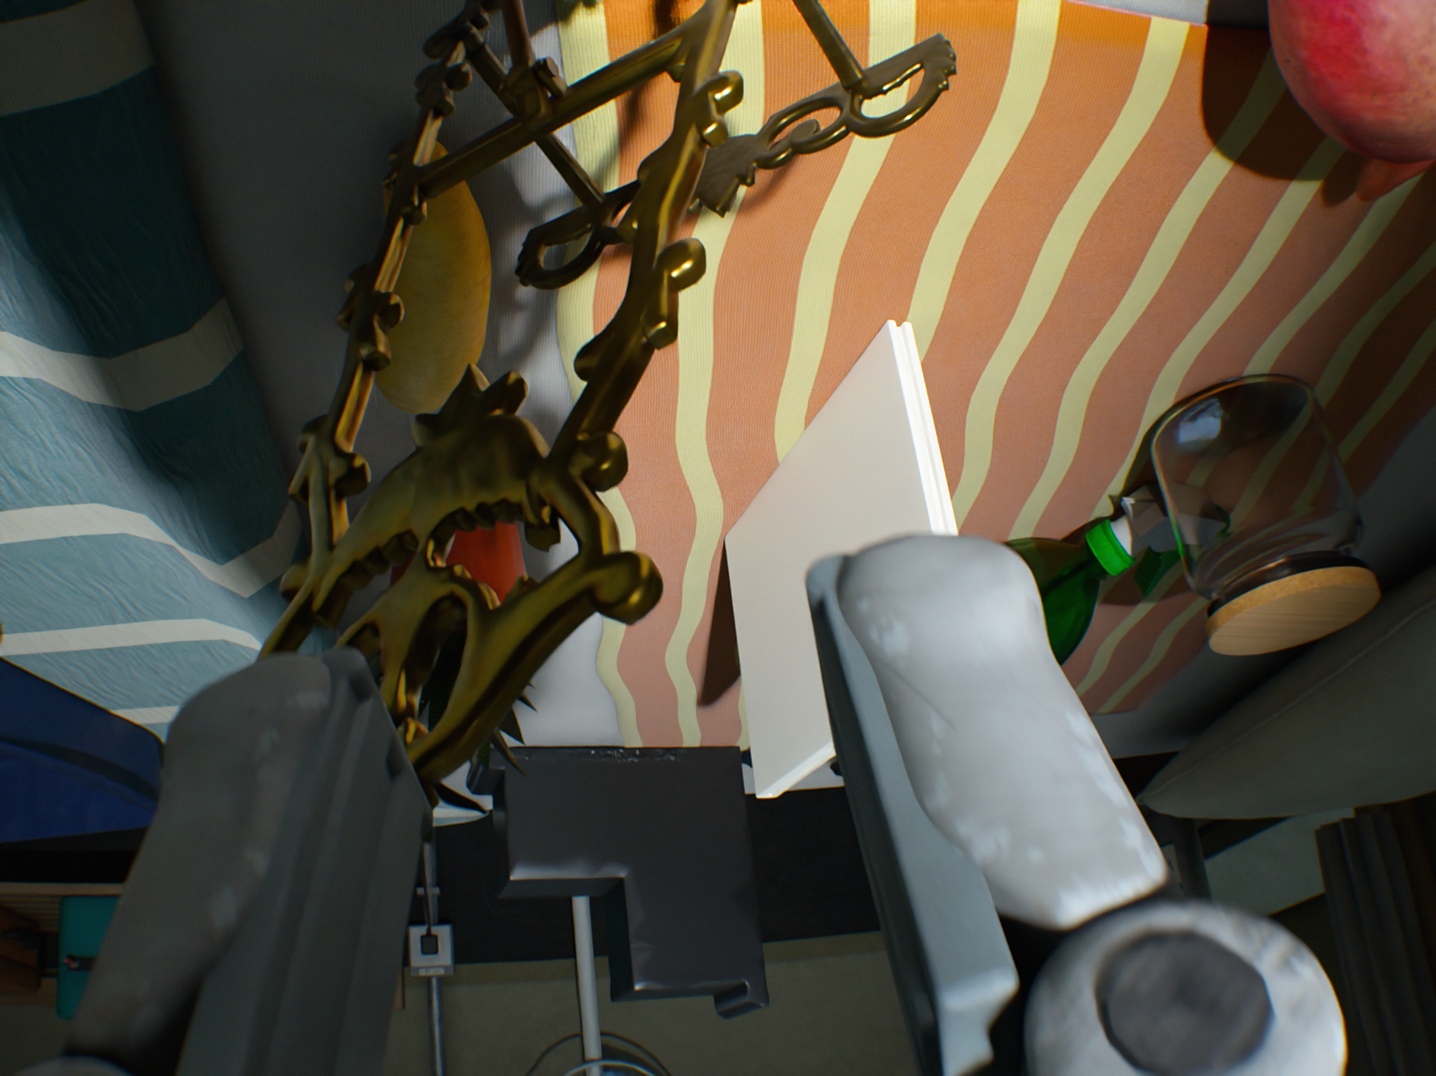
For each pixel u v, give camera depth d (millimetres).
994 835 54
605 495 663
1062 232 500
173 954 56
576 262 291
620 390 146
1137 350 587
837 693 69
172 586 701
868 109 427
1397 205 496
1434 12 313
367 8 366
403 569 613
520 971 2548
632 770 1065
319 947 61
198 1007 54
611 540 128
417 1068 2427
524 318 522
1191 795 1187
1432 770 1017
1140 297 547
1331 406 657
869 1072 2527
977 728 60
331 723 72
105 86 355
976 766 58
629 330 149
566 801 1036
